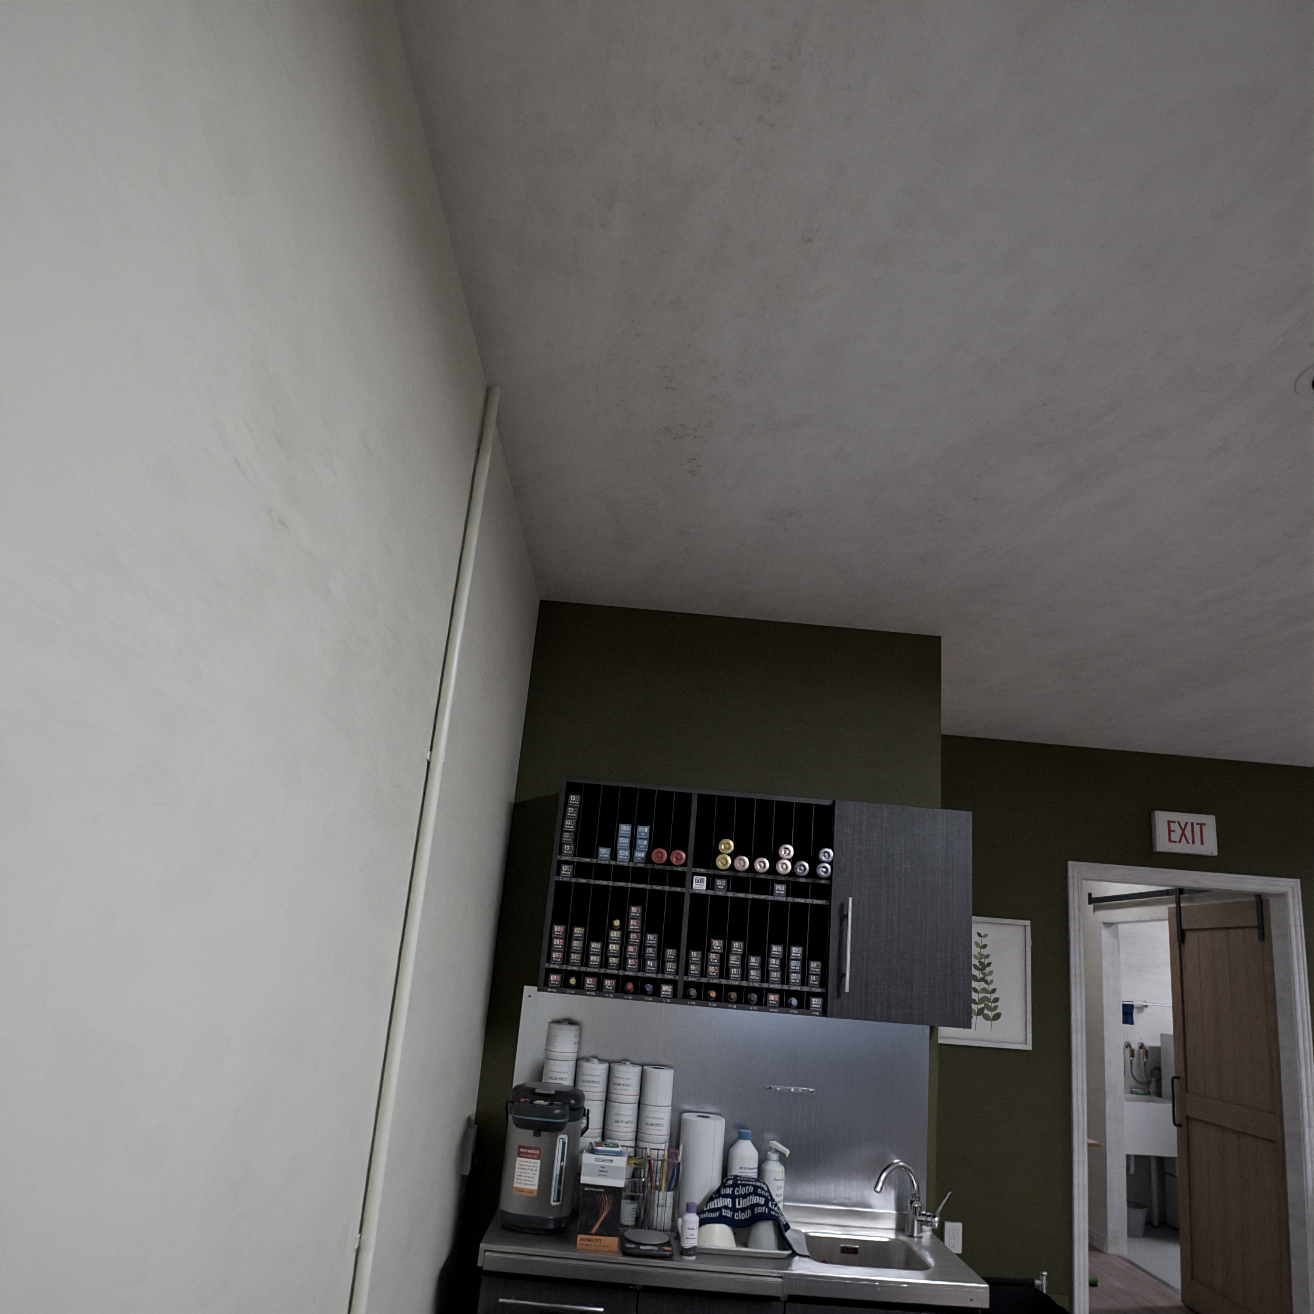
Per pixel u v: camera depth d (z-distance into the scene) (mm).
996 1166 4082
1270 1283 4277
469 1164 2642
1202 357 1715
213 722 892
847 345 1790
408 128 1308
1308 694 3537
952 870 2762
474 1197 2761
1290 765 4622
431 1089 2116
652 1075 2765
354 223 1137
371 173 1178
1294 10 1074
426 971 1959
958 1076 4186
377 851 1508
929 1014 2647
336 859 1302
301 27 925
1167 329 1652
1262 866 4477
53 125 579
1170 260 1491
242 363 881
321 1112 1323
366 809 1426
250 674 967
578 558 2912
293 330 991
